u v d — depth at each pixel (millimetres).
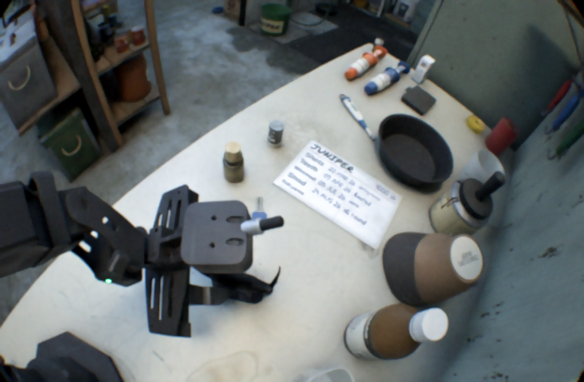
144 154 1510
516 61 519
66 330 280
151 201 419
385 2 3077
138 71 1345
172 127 1641
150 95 1551
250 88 1921
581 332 122
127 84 1364
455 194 416
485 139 643
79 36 800
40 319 271
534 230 358
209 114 1736
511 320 275
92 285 330
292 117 557
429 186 522
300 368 327
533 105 554
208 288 254
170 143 1576
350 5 3269
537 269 288
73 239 149
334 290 392
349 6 3209
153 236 208
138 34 1133
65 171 1238
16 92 679
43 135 1007
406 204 490
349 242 435
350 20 2894
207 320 343
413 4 2772
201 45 2174
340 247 429
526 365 180
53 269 322
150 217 405
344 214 457
